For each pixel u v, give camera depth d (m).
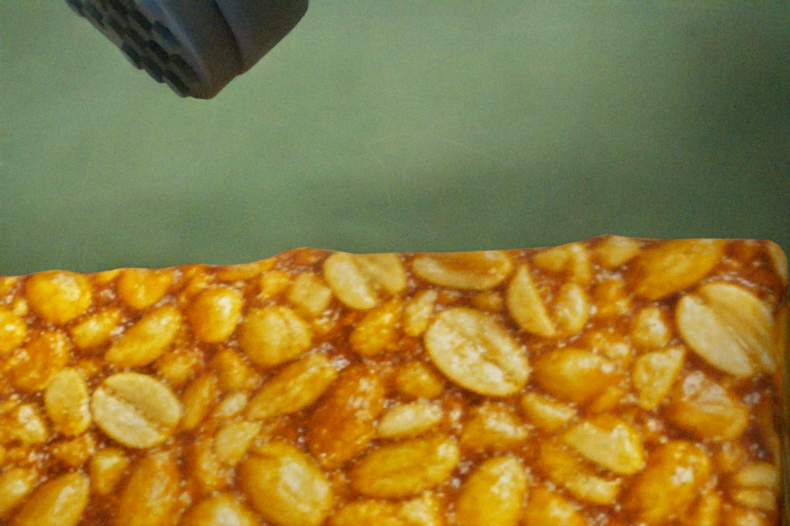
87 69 0.200
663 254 0.133
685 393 0.123
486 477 0.124
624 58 0.170
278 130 0.181
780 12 0.167
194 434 0.136
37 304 0.154
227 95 0.188
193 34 0.105
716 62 0.166
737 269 0.130
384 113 0.177
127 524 0.132
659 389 0.124
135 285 0.151
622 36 0.173
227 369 0.140
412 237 0.163
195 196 0.178
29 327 0.152
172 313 0.147
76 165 0.188
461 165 0.168
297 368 0.138
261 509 0.129
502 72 0.175
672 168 0.158
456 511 0.123
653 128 0.162
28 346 0.150
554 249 0.138
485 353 0.132
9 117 0.199
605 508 0.119
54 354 0.148
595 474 0.121
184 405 0.139
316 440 0.132
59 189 0.186
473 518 0.122
